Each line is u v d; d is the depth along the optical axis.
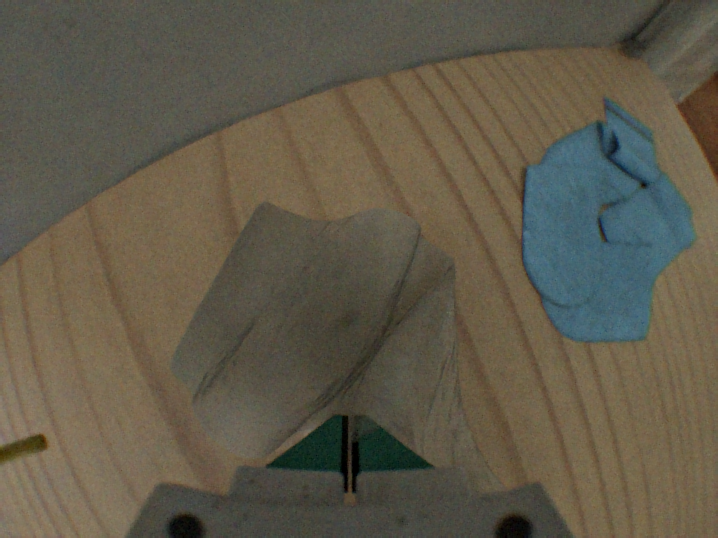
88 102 0.152
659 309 0.240
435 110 0.263
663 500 0.197
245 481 0.059
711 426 0.215
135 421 0.198
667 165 0.279
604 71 0.302
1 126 0.113
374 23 0.202
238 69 0.198
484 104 0.268
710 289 0.250
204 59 0.176
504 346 0.225
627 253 0.235
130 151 0.217
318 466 0.070
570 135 0.267
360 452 0.076
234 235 0.231
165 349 0.212
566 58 0.298
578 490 0.202
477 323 0.228
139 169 0.420
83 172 0.199
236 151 0.245
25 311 0.206
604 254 0.244
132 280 0.220
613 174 0.263
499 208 0.247
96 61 0.131
